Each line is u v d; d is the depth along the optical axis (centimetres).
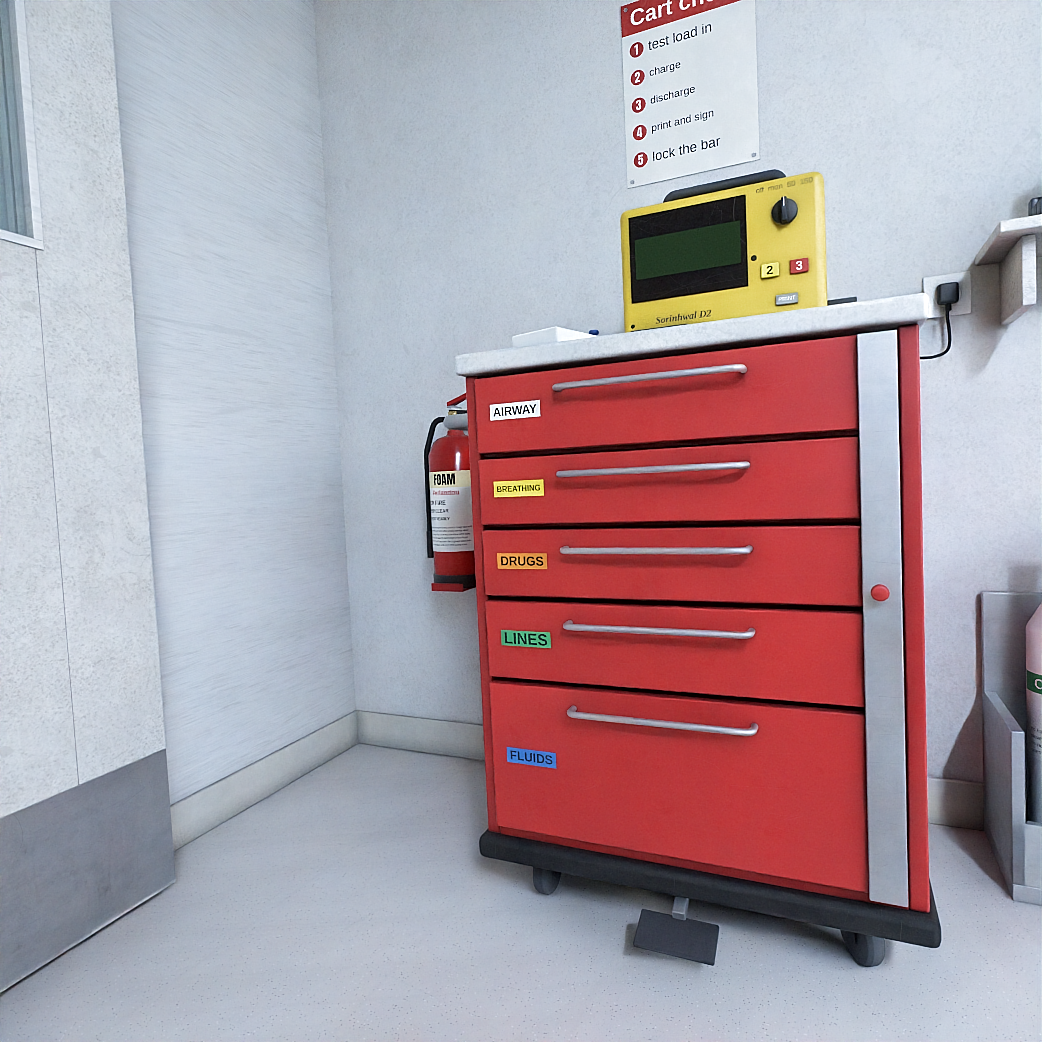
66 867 115.9
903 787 91.7
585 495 108.3
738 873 104.2
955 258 138.3
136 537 129.0
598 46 164.9
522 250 176.2
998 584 138.9
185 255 156.2
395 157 189.7
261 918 124.1
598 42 164.8
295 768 182.1
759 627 98.9
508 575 114.7
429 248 187.2
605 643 108.5
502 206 177.6
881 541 90.9
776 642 98.0
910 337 90.5
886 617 91.2
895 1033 92.7
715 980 103.8
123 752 125.7
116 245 126.7
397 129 188.8
